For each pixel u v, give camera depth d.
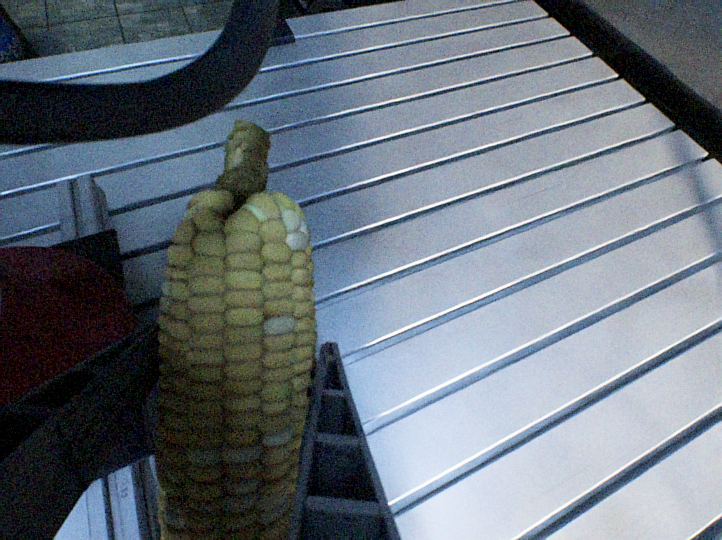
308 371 0.105
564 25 0.710
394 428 0.298
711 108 0.525
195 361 0.089
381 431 0.296
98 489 0.238
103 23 1.890
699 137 0.573
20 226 0.358
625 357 0.343
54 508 0.075
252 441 0.092
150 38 1.862
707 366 0.345
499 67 0.547
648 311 0.369
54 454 0.073
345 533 0.065
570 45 0.592
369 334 0.334
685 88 0.545
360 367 0.319
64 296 0.273
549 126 0.492
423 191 0.420
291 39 0.528
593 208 0.428
